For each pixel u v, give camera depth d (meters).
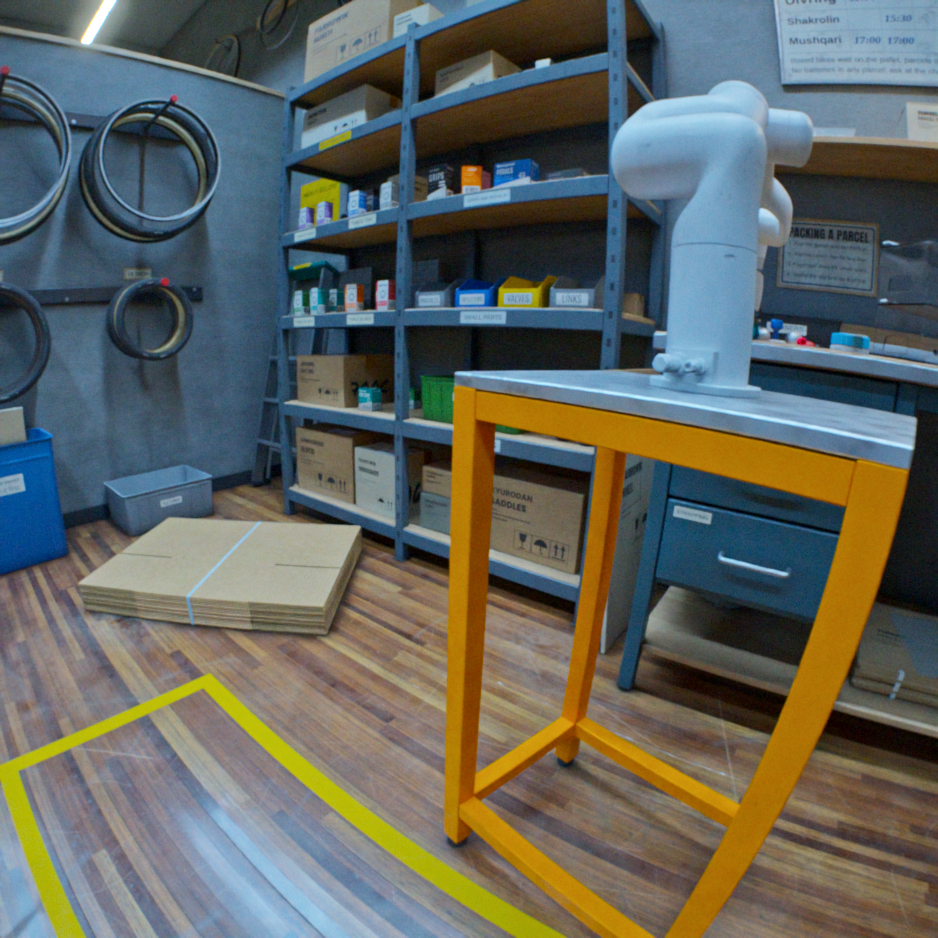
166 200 2.132
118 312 1.877
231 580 1.534
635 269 1.641
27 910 0.501
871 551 0.280
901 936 0.481
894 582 1.292
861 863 0.640
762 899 0.623
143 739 0.954
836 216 1.197
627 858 0.751
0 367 1.696
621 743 0.880
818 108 1.125
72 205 1.771
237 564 1.648
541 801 0.895
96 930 0.513
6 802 0.687
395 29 1.527
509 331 2.005
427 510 1.935
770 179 0.746
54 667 1.128
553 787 0.930
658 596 1.736
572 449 1.451
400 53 1.584
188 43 3.224
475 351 2.106
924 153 0.842
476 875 0.730
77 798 0.754
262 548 1.790
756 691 1.191
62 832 0.669
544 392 0.486
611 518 0.824
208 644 1.350
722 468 0.363
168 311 2.307
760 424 0.332
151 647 1.297
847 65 1.014
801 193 1.242
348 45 1.656
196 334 2.466
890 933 0.493
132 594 1.412
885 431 0.313
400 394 1.811
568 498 1.554
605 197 1.365
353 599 1.675
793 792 0.845
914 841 0.648
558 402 0.484
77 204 1.788
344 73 1.667
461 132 1.731
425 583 1.813
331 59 1.722
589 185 1.233
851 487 0.288
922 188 1.009
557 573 1.606
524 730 1.100
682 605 1.378
